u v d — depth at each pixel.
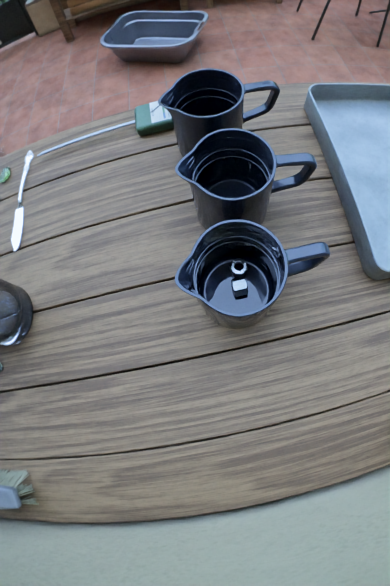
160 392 0.380
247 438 0.375
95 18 1.602
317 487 0.366
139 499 0.353
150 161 0.435
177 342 0.392
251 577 0.220
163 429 0.372
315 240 0.423
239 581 0.216
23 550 0.259
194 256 0.314
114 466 0.359
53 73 1.479
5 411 0.361
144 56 1.423
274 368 0.391
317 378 0.391
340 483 0.393
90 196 0.422
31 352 0.379
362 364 0.396
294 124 0.457
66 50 1.525
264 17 1.616
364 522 0.273
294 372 0.391
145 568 0.248
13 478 0.325
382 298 0.413
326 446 0.376
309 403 0.385
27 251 0.404
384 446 0.378
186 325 0.396
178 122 0.351
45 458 0.361
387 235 0.425
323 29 1.616
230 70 1.492
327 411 0.387
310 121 0.451
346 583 0.182
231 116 0.345
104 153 0.436
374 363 0.397
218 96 0.396
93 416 0.370
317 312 0.406
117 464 0.360
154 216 0.420
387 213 0.432
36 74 1.481
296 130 0.455
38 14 1.366
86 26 1.581
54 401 0.370
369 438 0.379
